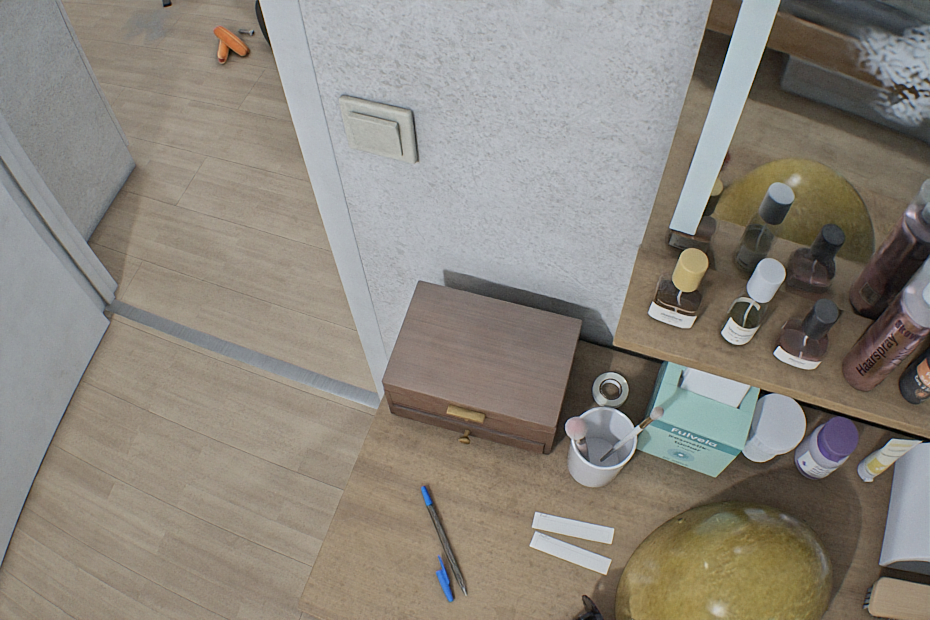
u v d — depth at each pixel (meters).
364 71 0.728
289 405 1.795
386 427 0.972
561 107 0.683
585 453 0.875
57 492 1.675
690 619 0.737
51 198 1.586
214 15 2.497
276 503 1.678
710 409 0.852
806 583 0.721
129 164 2.134
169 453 1.733
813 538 0.766
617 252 0.849
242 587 1.580
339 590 0.870
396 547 0.897
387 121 0.765
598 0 0.563
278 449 1.741
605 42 0.598
